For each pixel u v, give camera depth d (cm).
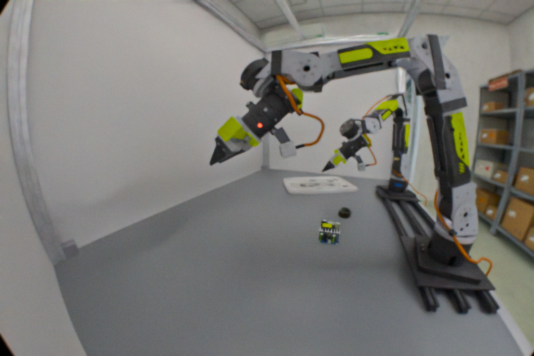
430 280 24.8
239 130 24.5
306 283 31.8
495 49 123.1
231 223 56.1
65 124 29.6
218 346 19.0
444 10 136.5
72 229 32.6
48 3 16.5
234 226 54.3
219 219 58.5
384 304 24.6
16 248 9.2
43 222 24.3
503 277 71.4
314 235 49.2
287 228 53.4
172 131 63.5
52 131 26.8
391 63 25.9
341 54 23.7
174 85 60.4
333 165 60.0
